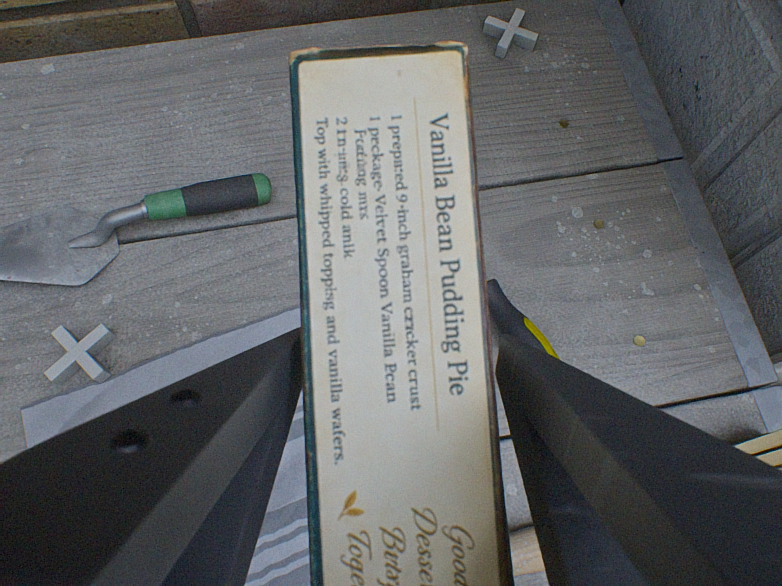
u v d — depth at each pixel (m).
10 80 0.513
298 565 0.381
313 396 0.101
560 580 0.088
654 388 0.432
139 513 0.055
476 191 0.104
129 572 0.053
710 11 0.491
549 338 0.443
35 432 0.405
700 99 0.524
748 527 0.057
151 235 0.465
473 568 0.098
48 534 0.051
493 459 0.100
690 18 0.518
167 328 0.436
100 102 0.507
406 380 0.101
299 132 0.105
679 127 0.562
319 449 0.100
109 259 0.450
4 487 0.057
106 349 0.429
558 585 0.088
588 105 0.523
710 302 0.458
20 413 0.411
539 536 0.097
